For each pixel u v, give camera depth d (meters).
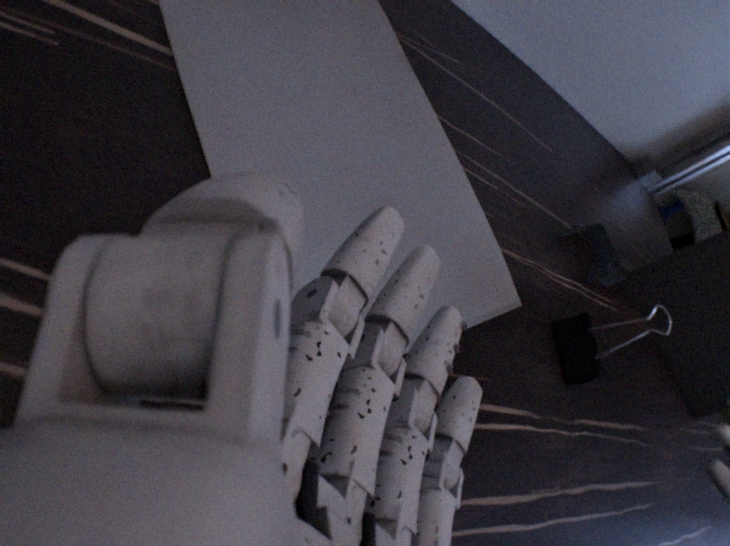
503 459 0.278
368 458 0.100
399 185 0.313
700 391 0.524
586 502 0.317
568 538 0.289
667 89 0.641
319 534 0.069
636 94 0.655
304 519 0.073
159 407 0.169
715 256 0.449
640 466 0.393
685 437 0.496
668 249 0.747
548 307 0.384
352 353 0.108
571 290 0.425
